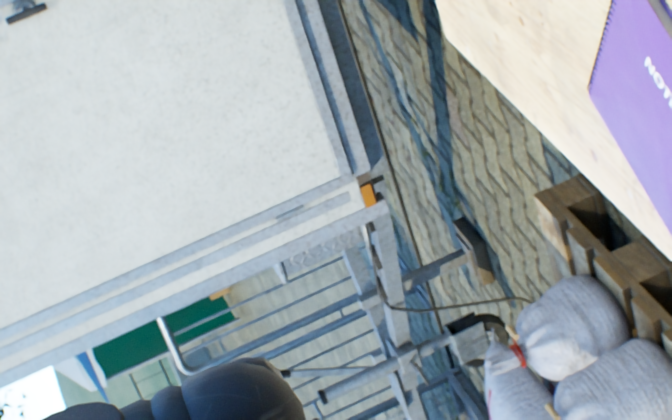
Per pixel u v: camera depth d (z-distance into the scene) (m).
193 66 4.028
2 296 4.155
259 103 4.142
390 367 5.431
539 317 3.895
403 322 5.322
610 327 3.822
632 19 1.165
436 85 5.311
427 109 5.582
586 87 1.364
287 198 4.308
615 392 3.615
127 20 3.909
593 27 1.285
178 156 4.135
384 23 5.640
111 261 4.216
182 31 3.972
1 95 3.890
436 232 6.355
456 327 5.515
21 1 3.785
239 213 4.279
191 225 4.246
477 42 1.621
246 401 0.159
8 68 3.863
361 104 4.484
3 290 4.147
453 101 5.188
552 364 3.851
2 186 4.006
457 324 5.510
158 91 4.028
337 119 4.269
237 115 4.136
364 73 6.361
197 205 4.223
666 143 1.208
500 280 5.654
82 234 4.148
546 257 4.928
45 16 3.833
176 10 3.940
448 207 5.942
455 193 5.741
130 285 4.299
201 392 0.160
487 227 5.500
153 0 3.907
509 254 5.371
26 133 3.960
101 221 4.149
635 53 1.188
